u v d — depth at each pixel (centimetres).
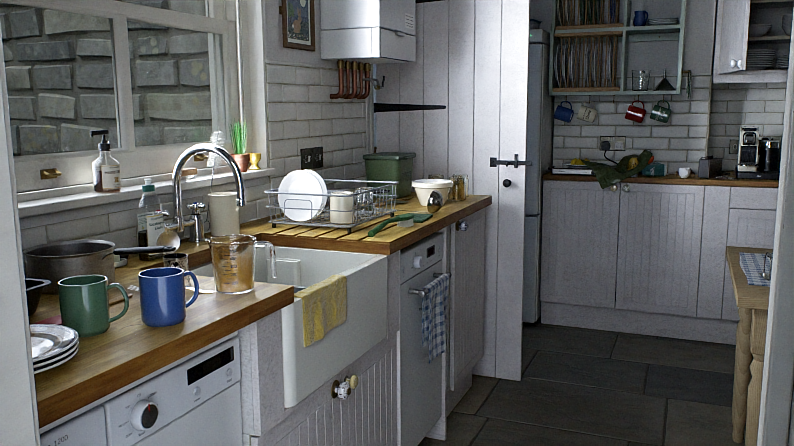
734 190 370.9
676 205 383.1
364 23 280.6
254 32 252.2
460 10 319.1
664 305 393.6
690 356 370.6
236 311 139.7
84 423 112.5
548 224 411.6
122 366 111.8
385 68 337.3
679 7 393.6
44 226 170.0
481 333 324.6
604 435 283.0
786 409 39.4
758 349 208.0
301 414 172.4
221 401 146.8
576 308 418.0
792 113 37.2
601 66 405.4
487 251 331.7
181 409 134.4
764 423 40.7
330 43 287.6
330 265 217.9
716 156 424.7
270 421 157.5
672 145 405.3
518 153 318.9
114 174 188.0
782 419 39.6
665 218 386.3
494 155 323.3
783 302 38.7
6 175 80.9
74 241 167.9
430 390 262.2
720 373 347.1
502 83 316.8
